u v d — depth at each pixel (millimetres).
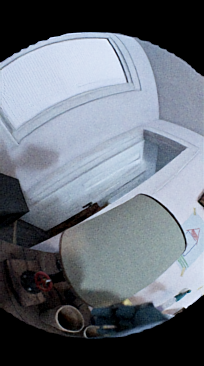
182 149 703
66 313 118
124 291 78
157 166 1903
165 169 596
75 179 1088
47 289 112
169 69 353
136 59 440
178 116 830
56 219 1416
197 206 376
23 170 894
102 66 509
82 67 478
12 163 790
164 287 218
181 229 97
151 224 113
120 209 161
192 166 529
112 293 77
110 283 83
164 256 89
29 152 818
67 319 95
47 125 744
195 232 308
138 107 941
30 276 170
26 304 77
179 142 704
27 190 1039
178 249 91
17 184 848
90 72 539
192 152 581
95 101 759
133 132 1052
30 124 654
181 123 858
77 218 1640
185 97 530
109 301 75
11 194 695
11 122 577
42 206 1121
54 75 464
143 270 86
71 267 100
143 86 747
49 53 243
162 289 215
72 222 1621
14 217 745
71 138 924
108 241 116
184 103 609
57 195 1118
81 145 1019
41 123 691
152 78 666
